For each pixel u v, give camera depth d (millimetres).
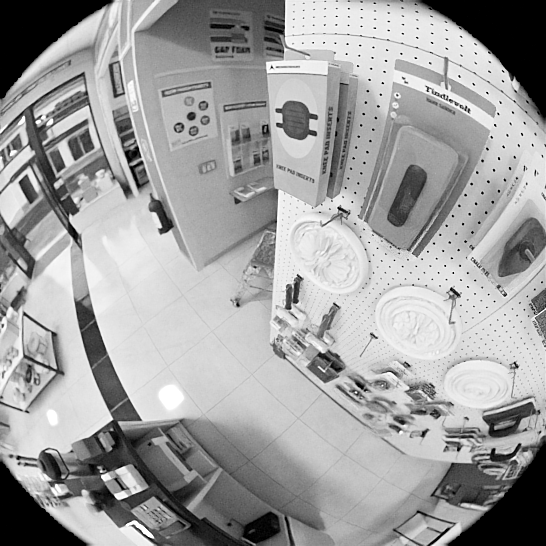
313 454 1244
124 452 502
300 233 543
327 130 229
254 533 546
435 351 384
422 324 384
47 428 859
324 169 294
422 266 344
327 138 242
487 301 232
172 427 1272
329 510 837
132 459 490
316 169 291
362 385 865
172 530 240
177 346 1826
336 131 264
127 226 2973
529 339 131
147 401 1466
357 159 319
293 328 1130
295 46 192
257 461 1215
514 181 88
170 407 1463
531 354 121
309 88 180
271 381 1662
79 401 1286
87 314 1956
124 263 2462
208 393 1577
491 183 138
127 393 1479
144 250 2601
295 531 558
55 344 1626
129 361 1682
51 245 2876
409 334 435
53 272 2381
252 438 1348
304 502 930
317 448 1277
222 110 1201
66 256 2612
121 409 1365
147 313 2024
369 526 581
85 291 2164
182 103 950
